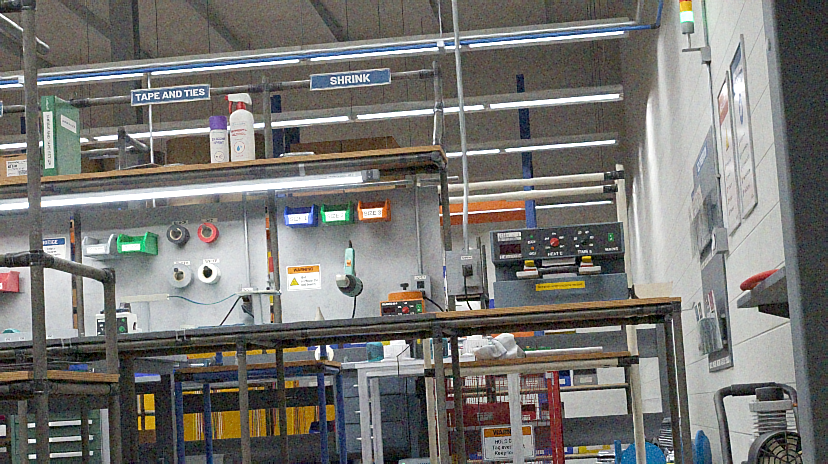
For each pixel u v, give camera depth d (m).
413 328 4.941
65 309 5.701
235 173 5.412
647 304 4.887
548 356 5.959
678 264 10.909
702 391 9.466
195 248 5.669
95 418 9.506
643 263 17.161
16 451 8.989
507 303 5.084
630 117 19.927
